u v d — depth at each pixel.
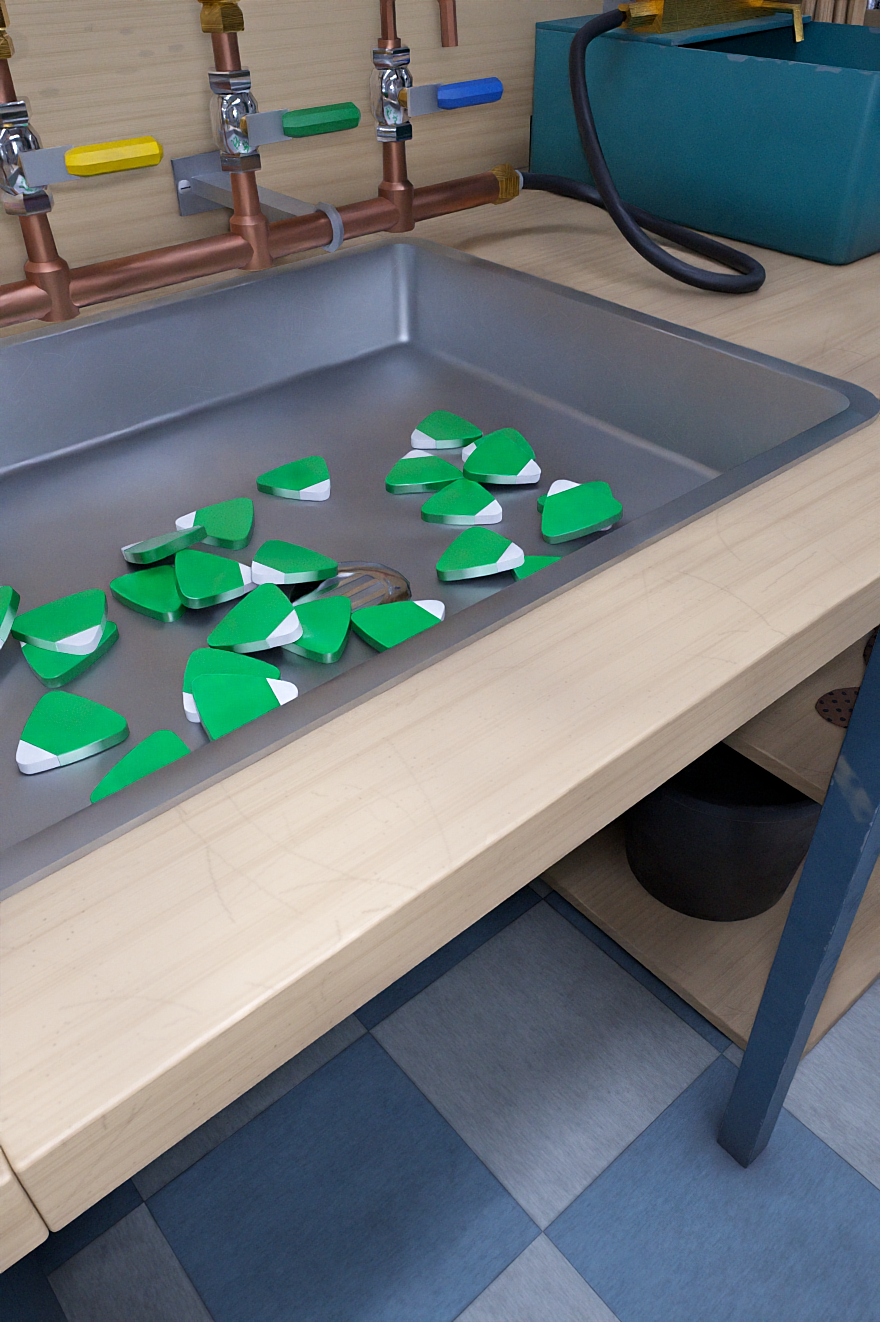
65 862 0.306
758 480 0.482
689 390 0.636
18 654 0.515
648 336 0.643
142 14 0.698
